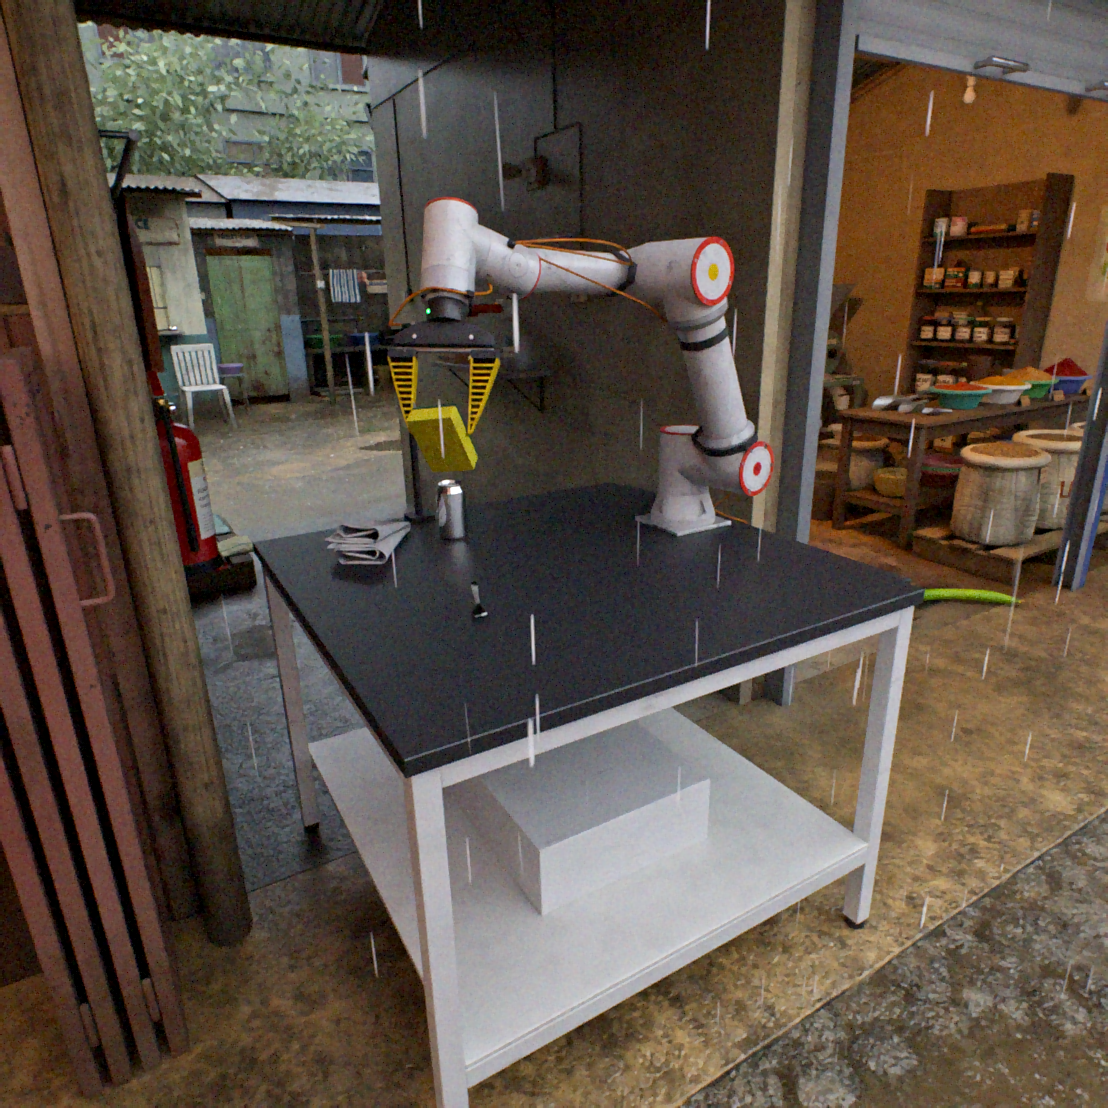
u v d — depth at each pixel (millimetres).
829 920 1634
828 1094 1293
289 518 4764
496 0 2950
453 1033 1076
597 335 2788
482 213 3370
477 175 3344
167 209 7975
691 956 1321
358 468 6107
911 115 5505
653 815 1446
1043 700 2471
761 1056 1361
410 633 1232
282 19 4001
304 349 10967
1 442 1150
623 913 1369
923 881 1734
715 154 2133
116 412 1235
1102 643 2848
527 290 1193
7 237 1887
